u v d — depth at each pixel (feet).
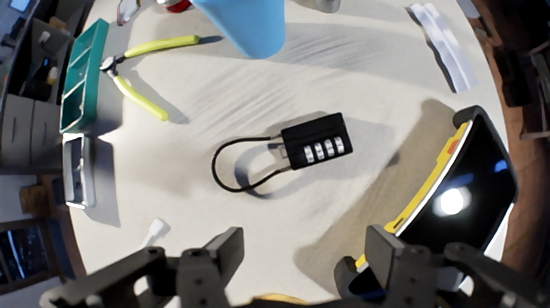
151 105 0.632
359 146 0.553
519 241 2.010
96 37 0.688
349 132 0.559
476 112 0.369
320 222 0.563
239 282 0.594
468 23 0.470
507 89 2.180
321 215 0.563
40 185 4.782
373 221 0.536
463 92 0.488
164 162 0.652
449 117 0.501
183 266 0.192
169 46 0.650
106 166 0.708
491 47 2.428
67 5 2.547
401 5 0.533
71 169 0.748
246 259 0.593
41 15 1.526
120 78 0.669
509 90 2.220
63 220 4.354
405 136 0.530
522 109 2.195
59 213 4.419
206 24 0.652
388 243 0.233
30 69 2.436
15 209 3.082
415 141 0.523
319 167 0.570
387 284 0.212
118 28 0.753
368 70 0.554
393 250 0.214
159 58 0.680
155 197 0.655
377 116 0.547
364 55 0.557
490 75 0.454
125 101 0.701
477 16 2.387
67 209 4.276
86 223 0.737
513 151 2.306
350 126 0.559
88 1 2.960
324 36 0.580
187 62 0.655
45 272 3.674
